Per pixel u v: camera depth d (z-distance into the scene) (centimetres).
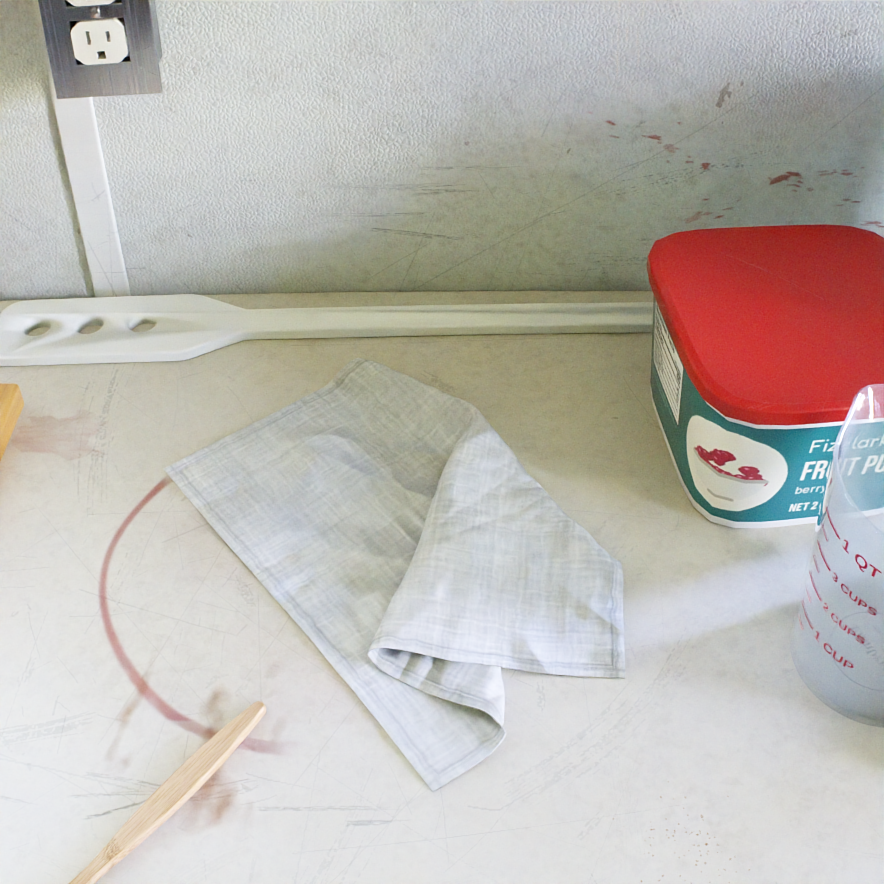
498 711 55.4
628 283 83.1
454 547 62.2
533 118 73.8
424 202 78.1
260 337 78.0
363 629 59.9
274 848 50.5
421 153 75.5
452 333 78.4
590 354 77.2
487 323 78.2
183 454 69.9
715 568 63.3
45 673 57.5
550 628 60.0
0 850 49.7
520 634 59.5
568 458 69.8
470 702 55.7
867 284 66.0
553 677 57.9
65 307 79.7
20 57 69.3
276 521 65.6
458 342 78.1
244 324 78.1
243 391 74.3
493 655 58.1
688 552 64.2
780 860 49.9
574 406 73.3
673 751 54.5
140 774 53.2
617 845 50.8
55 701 56.2
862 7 68.0
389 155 75.5
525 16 68.8
